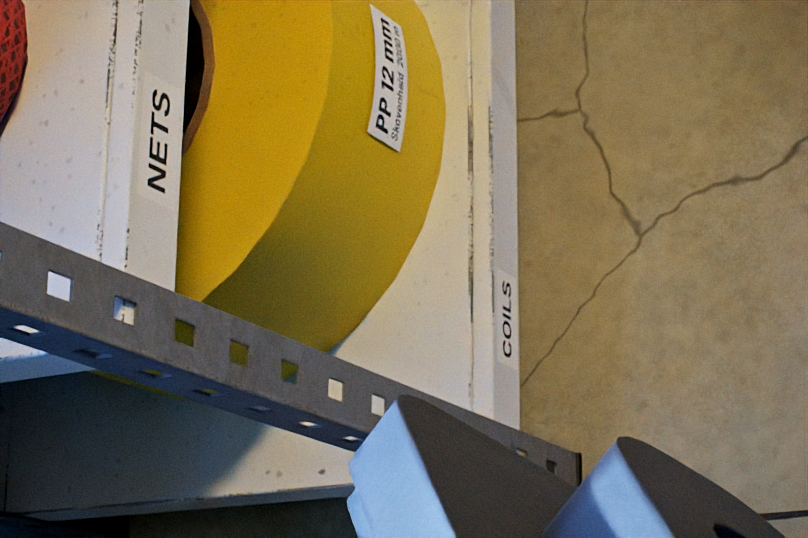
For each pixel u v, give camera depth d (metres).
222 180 1.186
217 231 1.177
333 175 1.182
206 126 1.207
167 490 1.343
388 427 0.102
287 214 1.162
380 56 1.223
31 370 0.922
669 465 0.100
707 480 0.103
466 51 1.307
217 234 1.176
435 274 1.269
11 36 0.929
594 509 0.094
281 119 1.174
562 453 1.301
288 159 1.161
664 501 0.092
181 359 0.903
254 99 1.191
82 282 0.842
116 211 0.890
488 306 1.240
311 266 1.211
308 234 1.188
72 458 1.401
